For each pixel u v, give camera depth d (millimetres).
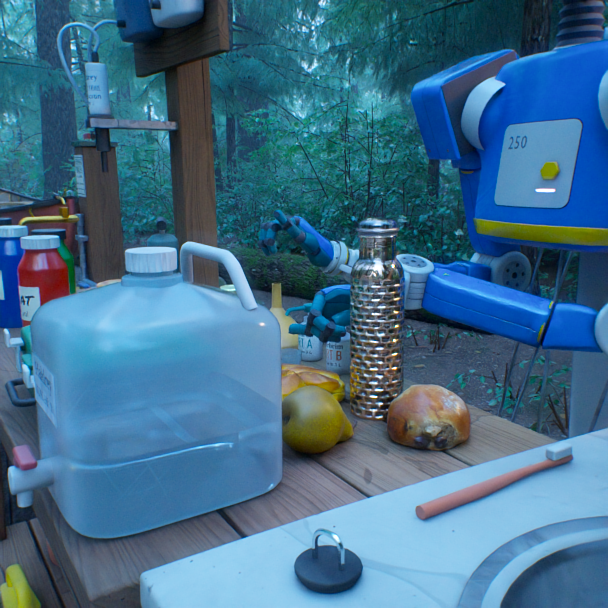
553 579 495
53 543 681
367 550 502
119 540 637
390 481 739
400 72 9751
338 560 462
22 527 1868
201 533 643
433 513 544
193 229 1843
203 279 1880
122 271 3141
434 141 1328
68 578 629
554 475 619
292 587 461
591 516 551
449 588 460
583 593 508
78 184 3089
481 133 1253
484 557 494
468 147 1288
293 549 504
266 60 12710
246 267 6357
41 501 722
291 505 690
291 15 12060
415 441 809
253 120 8879
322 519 544
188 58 1623
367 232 874
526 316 1007
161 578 474
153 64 1820
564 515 552
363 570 478
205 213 1853
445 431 811
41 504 722
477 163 1323
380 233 871
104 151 1735
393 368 900
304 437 771
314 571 462
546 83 1114
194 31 1576
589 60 1061
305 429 769
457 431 815
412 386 862
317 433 773
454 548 504
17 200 7422
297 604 444
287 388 912
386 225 871
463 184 1393
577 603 504
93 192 3024
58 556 663
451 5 6619
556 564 500
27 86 12993
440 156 1333
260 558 493
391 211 9676
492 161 1234
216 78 11627
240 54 12522
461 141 1280
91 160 3001
